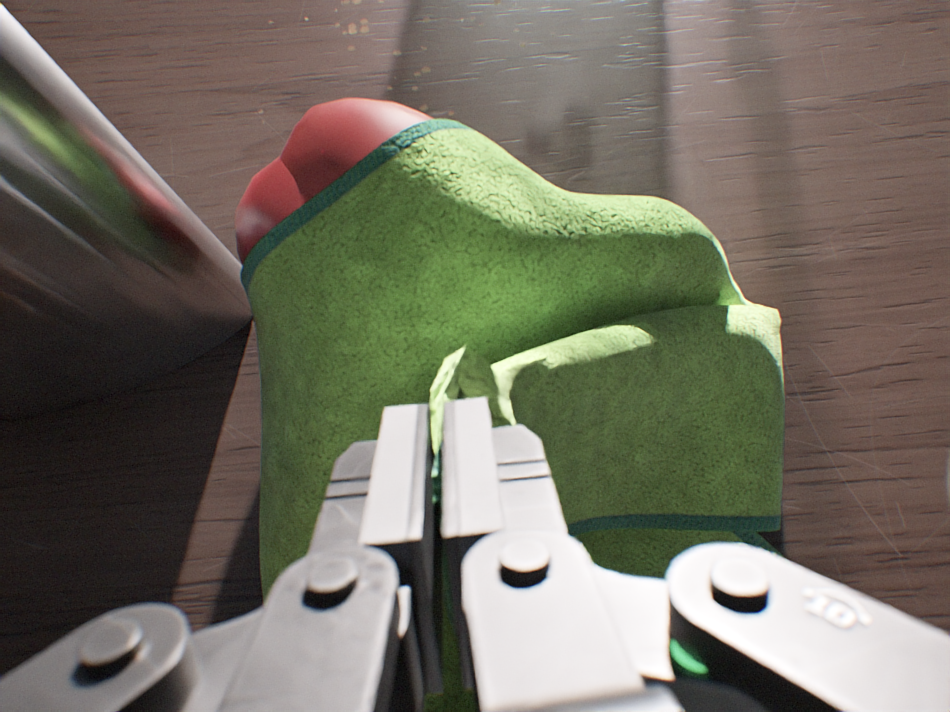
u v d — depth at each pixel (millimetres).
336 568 64
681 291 172
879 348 208
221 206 233
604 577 69
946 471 197
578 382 135
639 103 237
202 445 209
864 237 219
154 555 201
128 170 147
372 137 156
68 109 127
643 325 156
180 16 257
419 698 69
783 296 214
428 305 146
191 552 200
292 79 247
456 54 247
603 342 142
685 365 168
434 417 102
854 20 243
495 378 110
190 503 204
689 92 237
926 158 226
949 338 208
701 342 170
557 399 132
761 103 235
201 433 211
